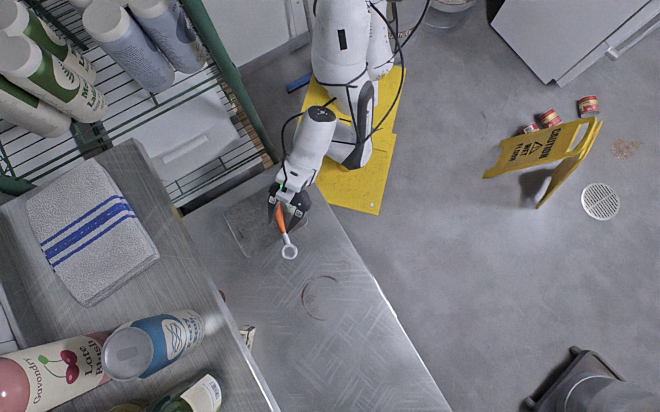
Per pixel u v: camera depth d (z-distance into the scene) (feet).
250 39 6.303
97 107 1.962
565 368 6.122
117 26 1.580
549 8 6.063
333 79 2.277
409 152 6.844
